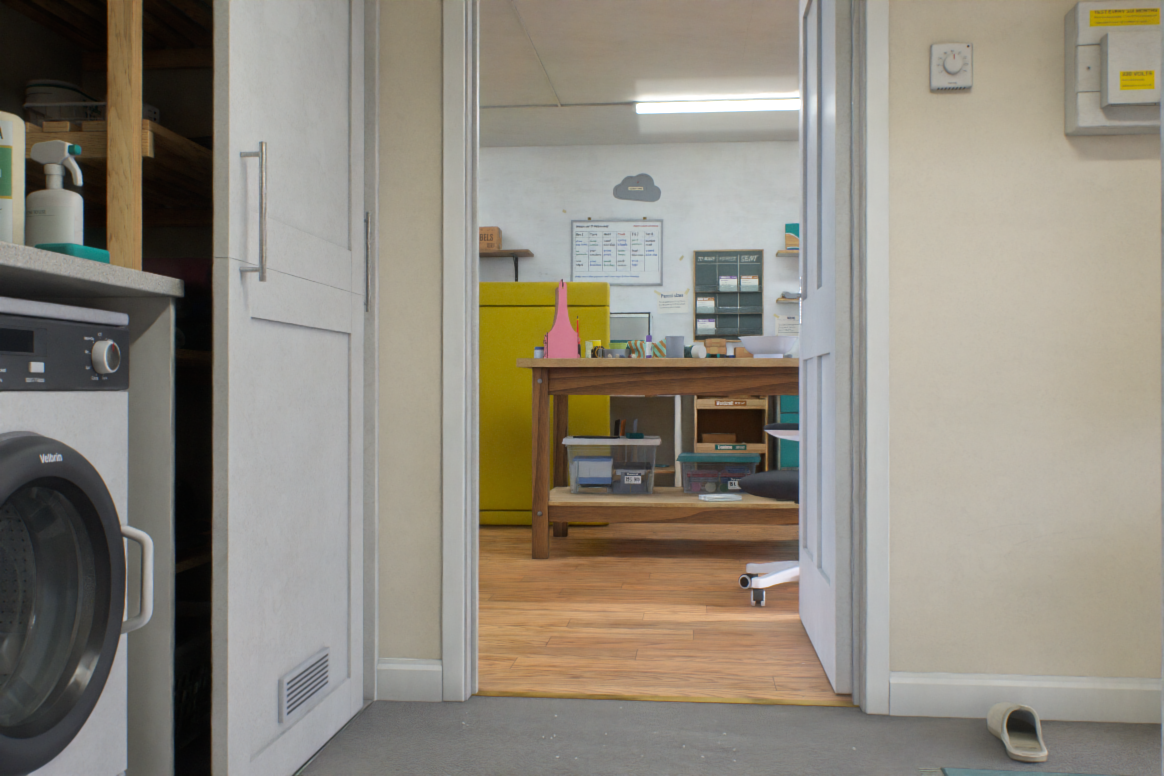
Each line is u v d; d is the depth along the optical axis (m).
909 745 2.283
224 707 1.793
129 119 1.836
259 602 1.943
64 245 1.615
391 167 2.632
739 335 7.502
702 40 5.342
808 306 3.265
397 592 2.626
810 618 3.207
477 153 2.668
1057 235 2.476
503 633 3.327
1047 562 2.475
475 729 2.387
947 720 2.455
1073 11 2.412
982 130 2.494
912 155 2.509
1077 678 2.461
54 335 1.577
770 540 5.383
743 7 4.880
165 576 1.838
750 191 7.518
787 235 7.444
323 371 2.279
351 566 2.440
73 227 1.782
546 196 7.660
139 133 1.857
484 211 7.703
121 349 1.762
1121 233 2.463
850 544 2.641
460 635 2.595
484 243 7.469
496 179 7.696
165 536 1.839
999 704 2.383
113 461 1.745
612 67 5.792
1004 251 2.488
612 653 3.076
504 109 6.663
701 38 5.312
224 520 1.794
